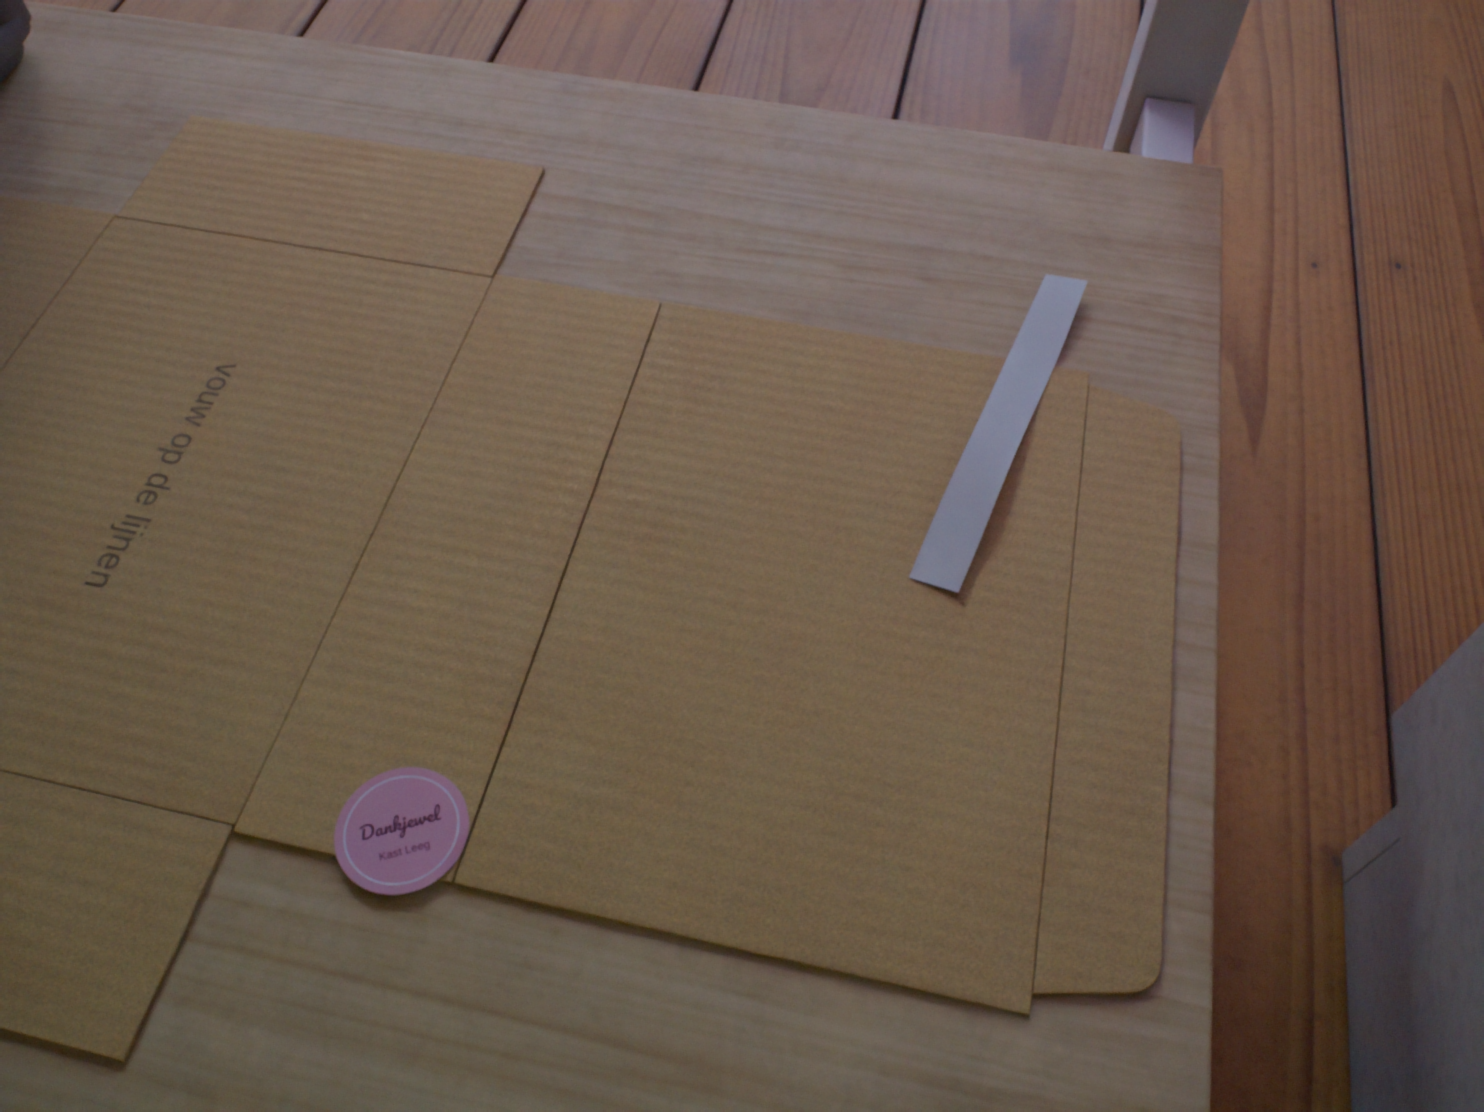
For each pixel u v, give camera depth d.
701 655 0.405
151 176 0.537
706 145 0.551
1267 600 0.654
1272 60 0.914
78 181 0.539
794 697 0.397
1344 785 0.596
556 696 0.397
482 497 0.441
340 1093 0.333
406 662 0.404
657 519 0.435
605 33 0.933
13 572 0.423
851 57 0.916
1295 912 0.561
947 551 0.424
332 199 0.528
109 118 0.563
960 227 0.521
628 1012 0.345
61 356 0.479
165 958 0.351
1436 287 0.783
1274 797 0.592
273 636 0.409
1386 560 0.668
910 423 0.459
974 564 0.425
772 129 0.557
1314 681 0.627
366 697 0.397
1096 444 0.454
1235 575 0.663
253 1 0.958
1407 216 0.820
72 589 0.420
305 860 0.369
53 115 0.564
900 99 0.894
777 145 0.551
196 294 0.497
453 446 0.454
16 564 0.425
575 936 0.356
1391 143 0.862
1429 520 0.682
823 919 0.357
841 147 0.550
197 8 0.953
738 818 0.374
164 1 0.959
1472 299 0.777
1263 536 0.677
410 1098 0.332
